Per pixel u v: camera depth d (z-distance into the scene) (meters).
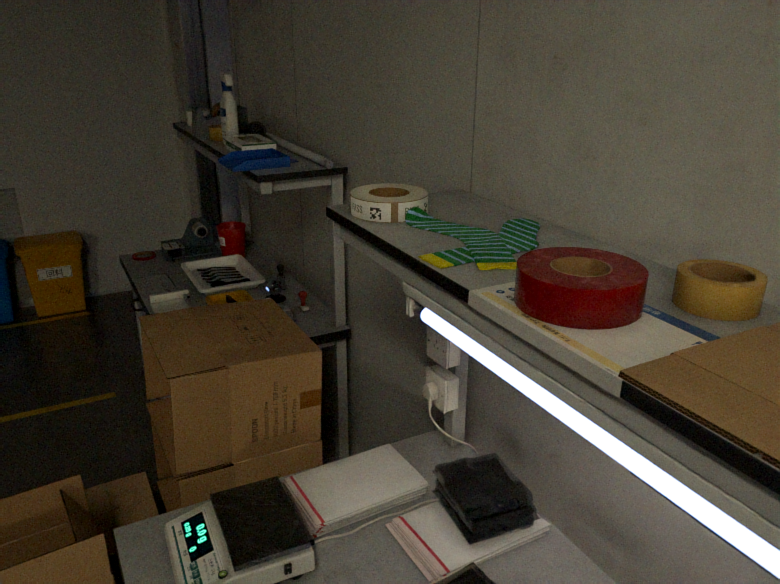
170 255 3.089
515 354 0.945
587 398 0.827
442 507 1.517
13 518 1.542
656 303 0.956
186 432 1.641
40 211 4.362
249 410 1.704
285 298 2.644
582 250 0.996
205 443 1.675
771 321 0.903
